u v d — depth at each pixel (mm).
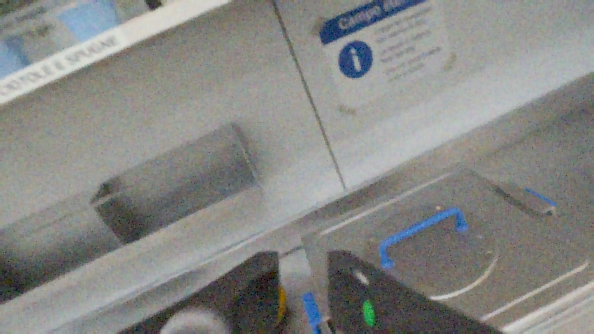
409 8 632
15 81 305
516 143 784
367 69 657
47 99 551
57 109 560
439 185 549
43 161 584
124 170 622
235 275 129
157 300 720
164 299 723
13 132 557
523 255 386
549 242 387
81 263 648
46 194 605
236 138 564
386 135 720
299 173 706
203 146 635
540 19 704
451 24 664
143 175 629
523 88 757
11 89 307
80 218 631
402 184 756
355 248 498
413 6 633
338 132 692
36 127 562
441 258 423
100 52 313
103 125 586
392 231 496
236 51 592
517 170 706
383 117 703
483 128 751
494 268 386
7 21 415
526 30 706
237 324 112
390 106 698
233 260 727
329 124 681
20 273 642
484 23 679
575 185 614
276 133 663
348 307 129
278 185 704
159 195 650
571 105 786
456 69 701
